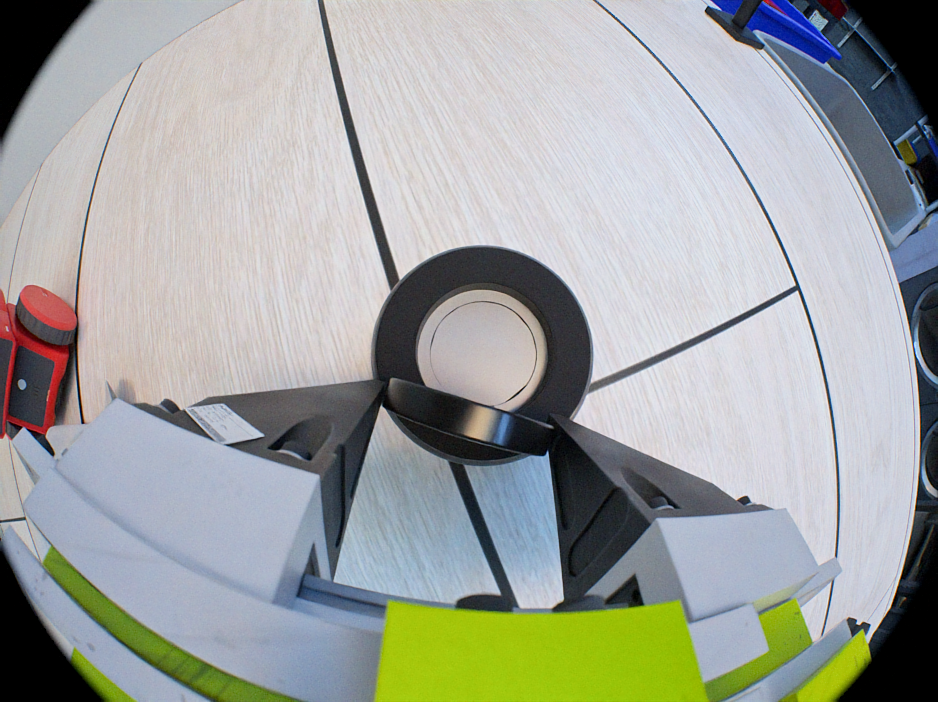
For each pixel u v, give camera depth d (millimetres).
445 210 154
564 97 170
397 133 161
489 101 167
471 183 157
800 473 139
